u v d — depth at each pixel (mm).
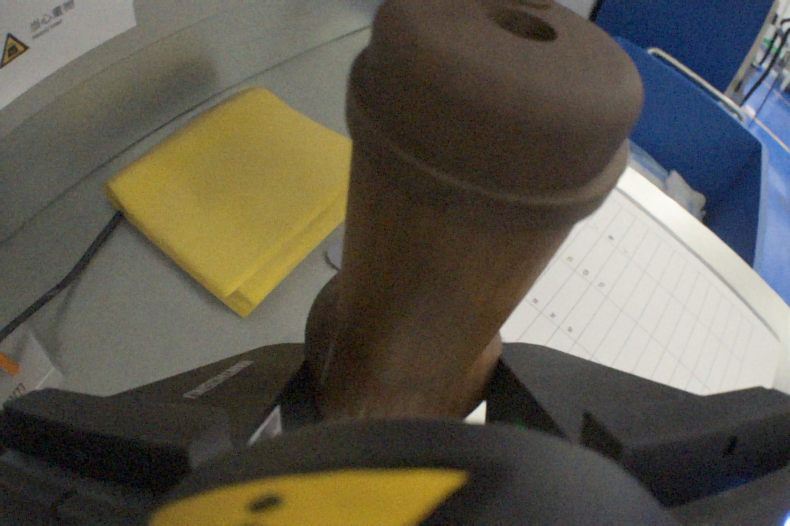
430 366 85
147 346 229
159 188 273
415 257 58
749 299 316
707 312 296
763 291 325
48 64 196
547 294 283
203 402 76
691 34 994
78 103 242
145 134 314
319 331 107
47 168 249
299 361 107
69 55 206
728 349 280
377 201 56
